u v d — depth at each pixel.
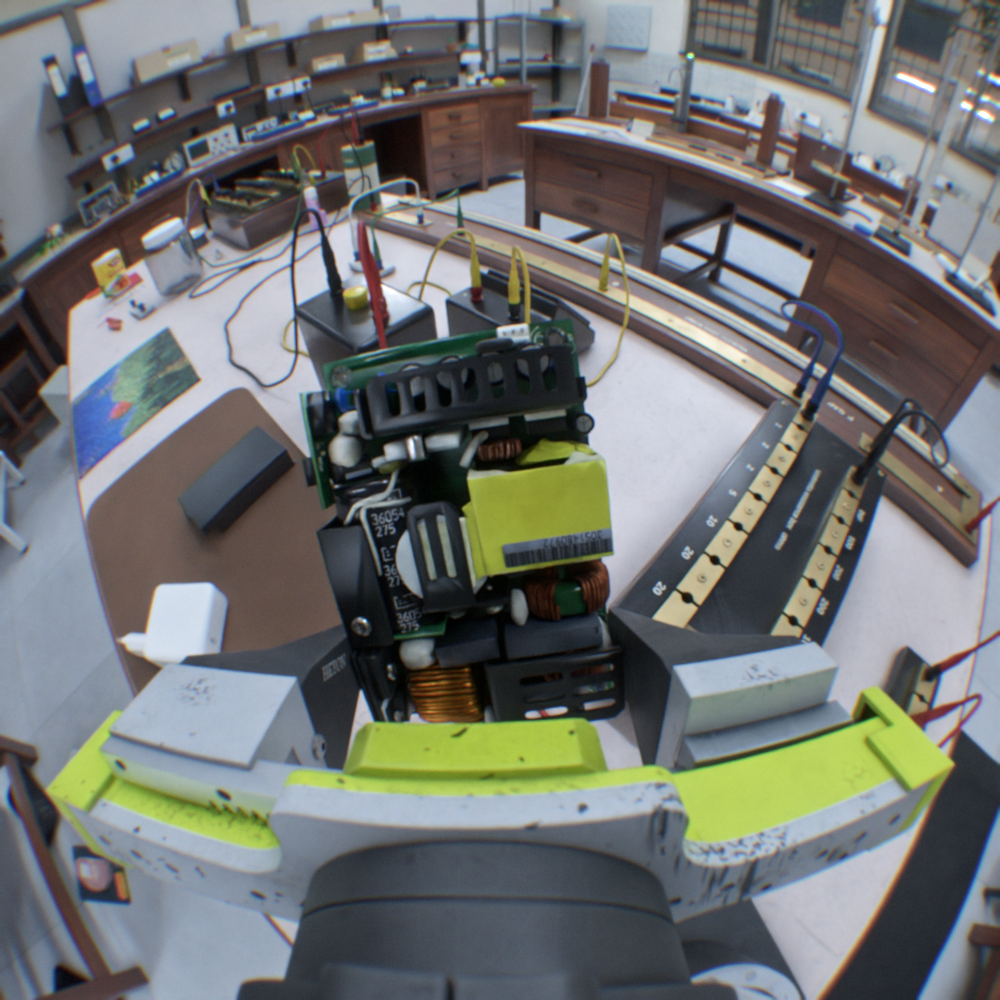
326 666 0.105
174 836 0.052
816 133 2.172
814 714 0.081
